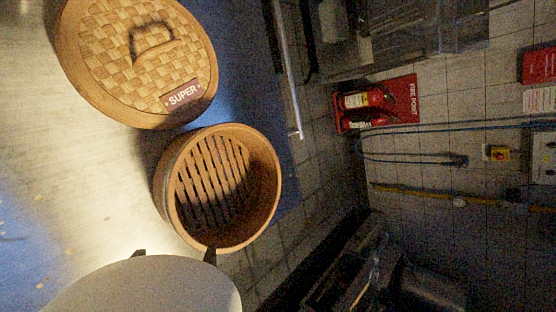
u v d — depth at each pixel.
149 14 0.210
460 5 1.374
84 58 0.179
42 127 0.182
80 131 0.199
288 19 1.554
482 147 1.516
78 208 0.198
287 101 1.550
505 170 1.467
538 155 1.256
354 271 1.832
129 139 0.225
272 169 0.293
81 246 0.199
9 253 0.170
